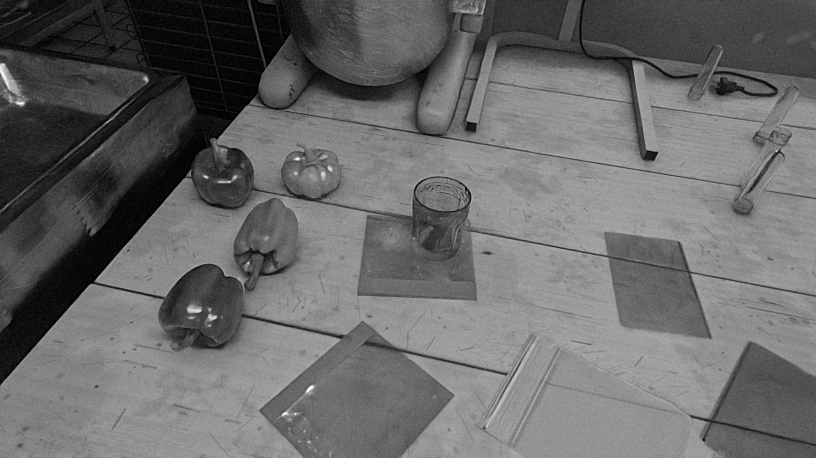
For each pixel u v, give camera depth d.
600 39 1.410
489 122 1.021
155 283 0.704
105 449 0.547
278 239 0.679
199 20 1.667
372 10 0.826
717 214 0.855
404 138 0.970
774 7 1.271
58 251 0.693
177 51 1.776
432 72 1.013
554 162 0.937
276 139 0.950
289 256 0.694
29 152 0.862
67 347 0.630
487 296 0.713
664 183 0.908
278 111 1.016
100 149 0.733
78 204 0.710
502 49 1.249
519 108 1.063
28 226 0.641
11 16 2.523
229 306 0.601
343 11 0.831
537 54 1.239
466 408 0.596
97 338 0.640
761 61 1.361
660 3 1.318
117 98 0.910
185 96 0.901
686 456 0.569
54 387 0.593
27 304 0.662
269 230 0.674
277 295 0.698
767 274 0.766
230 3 1.609
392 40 0.870
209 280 0.598
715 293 0.735
